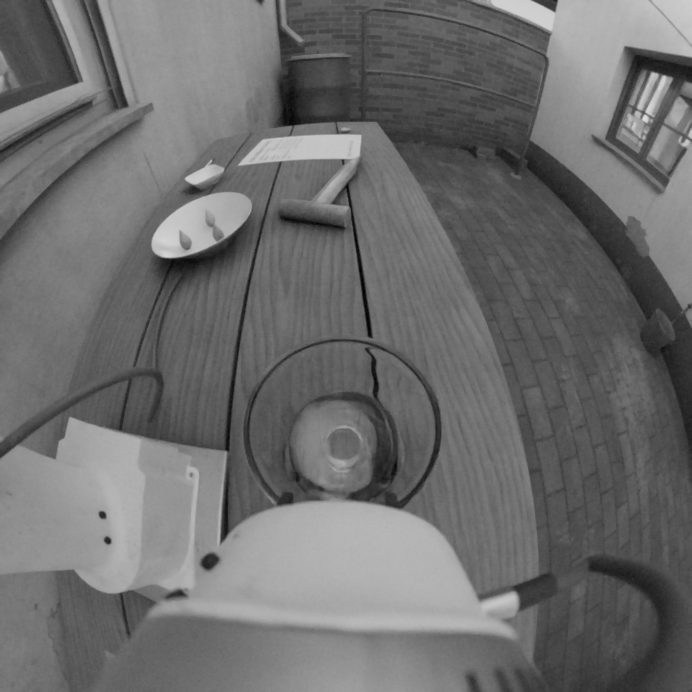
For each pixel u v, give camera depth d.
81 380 0.259
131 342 0.289
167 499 0.154
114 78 0.224
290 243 0.369
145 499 0.130
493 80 1.761
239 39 0.693
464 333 0.289
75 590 0.108
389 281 0.328
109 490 0.124
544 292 1.410
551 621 0.492
